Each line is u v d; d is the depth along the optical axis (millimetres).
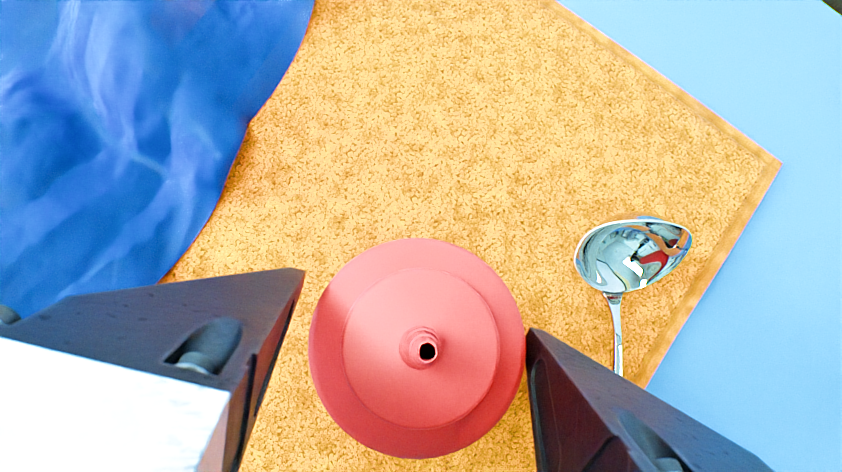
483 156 299
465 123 302
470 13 314
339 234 288
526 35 313
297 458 268
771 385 288
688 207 300
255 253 284
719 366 289
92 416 54
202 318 83
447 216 292
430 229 291
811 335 294
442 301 116
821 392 289
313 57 305
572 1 323
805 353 292
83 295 79
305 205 290
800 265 301
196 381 65
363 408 121
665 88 312
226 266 283
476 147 300
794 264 301
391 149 298
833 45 327
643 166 303
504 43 312
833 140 315
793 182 309
